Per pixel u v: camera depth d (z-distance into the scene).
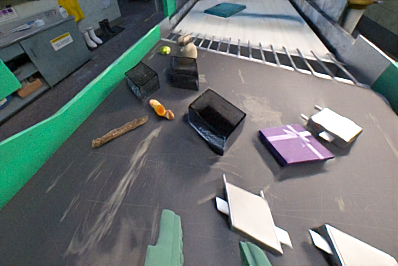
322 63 0.403
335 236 0.149
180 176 0.235
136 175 0.247
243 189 0.209
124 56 0.495
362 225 0.162
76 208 0.224
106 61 1.900
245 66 0.426
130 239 0.187
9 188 0.256
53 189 0.250
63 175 0.267
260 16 0.772
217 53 0.509
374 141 0.225
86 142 0.314
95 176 0.257
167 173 0.242
